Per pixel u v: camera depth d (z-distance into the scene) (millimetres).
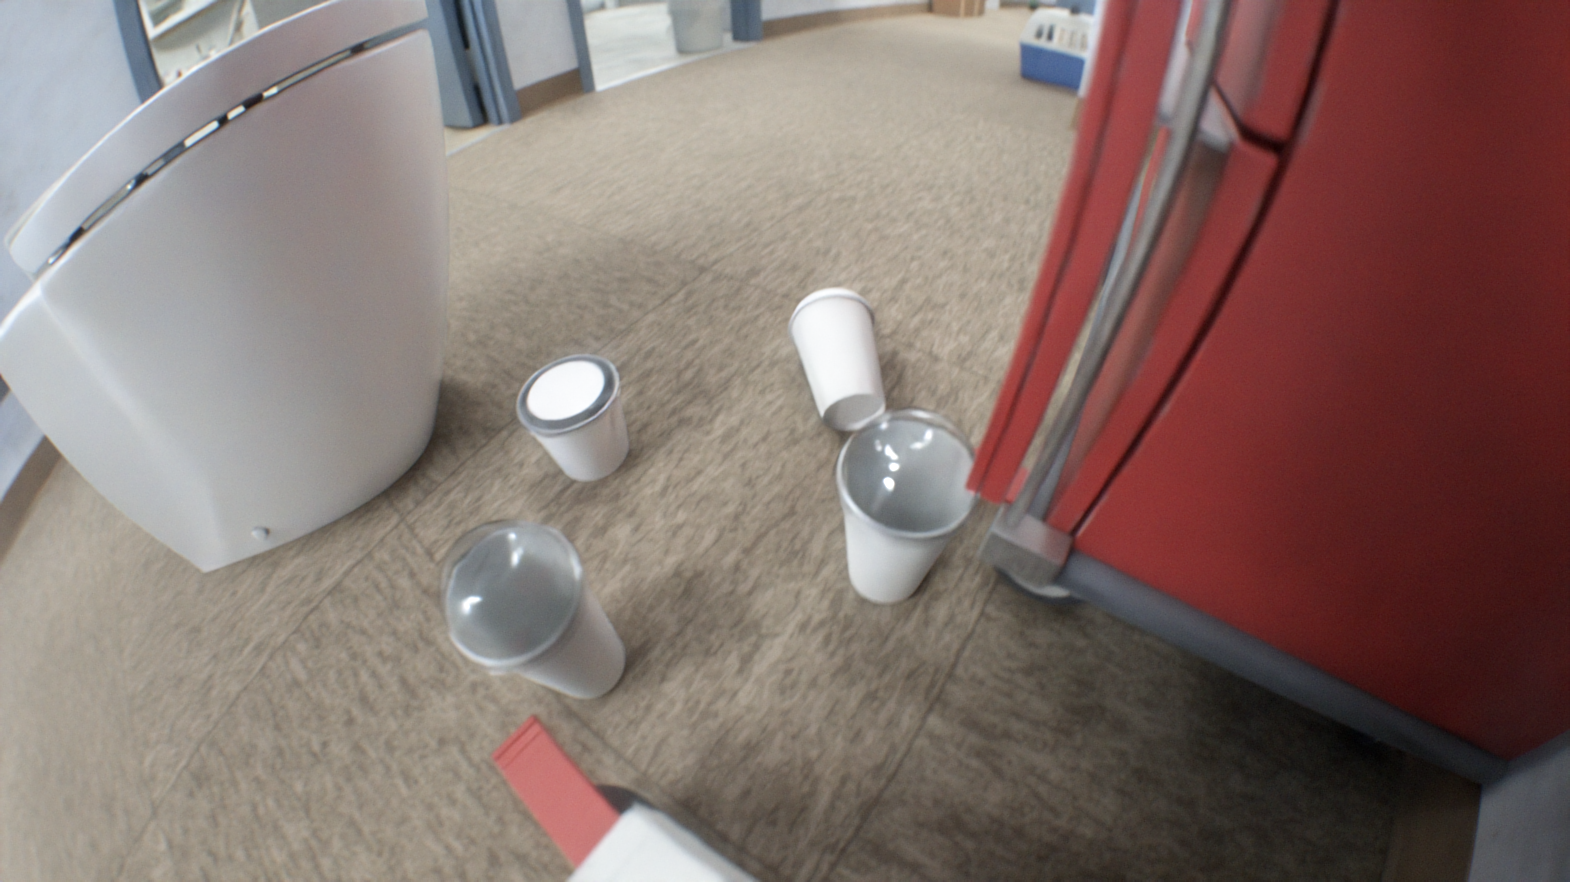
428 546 428
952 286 691
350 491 430
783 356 597
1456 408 94
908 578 358
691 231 800
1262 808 253
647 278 712
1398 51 59
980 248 763
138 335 188
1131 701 334
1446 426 99
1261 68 92
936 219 824
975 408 542
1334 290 111
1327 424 135
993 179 952
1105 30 106
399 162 296
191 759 230
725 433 522
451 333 647
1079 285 162
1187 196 175
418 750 303
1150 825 267
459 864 250
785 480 484
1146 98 112
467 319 667
